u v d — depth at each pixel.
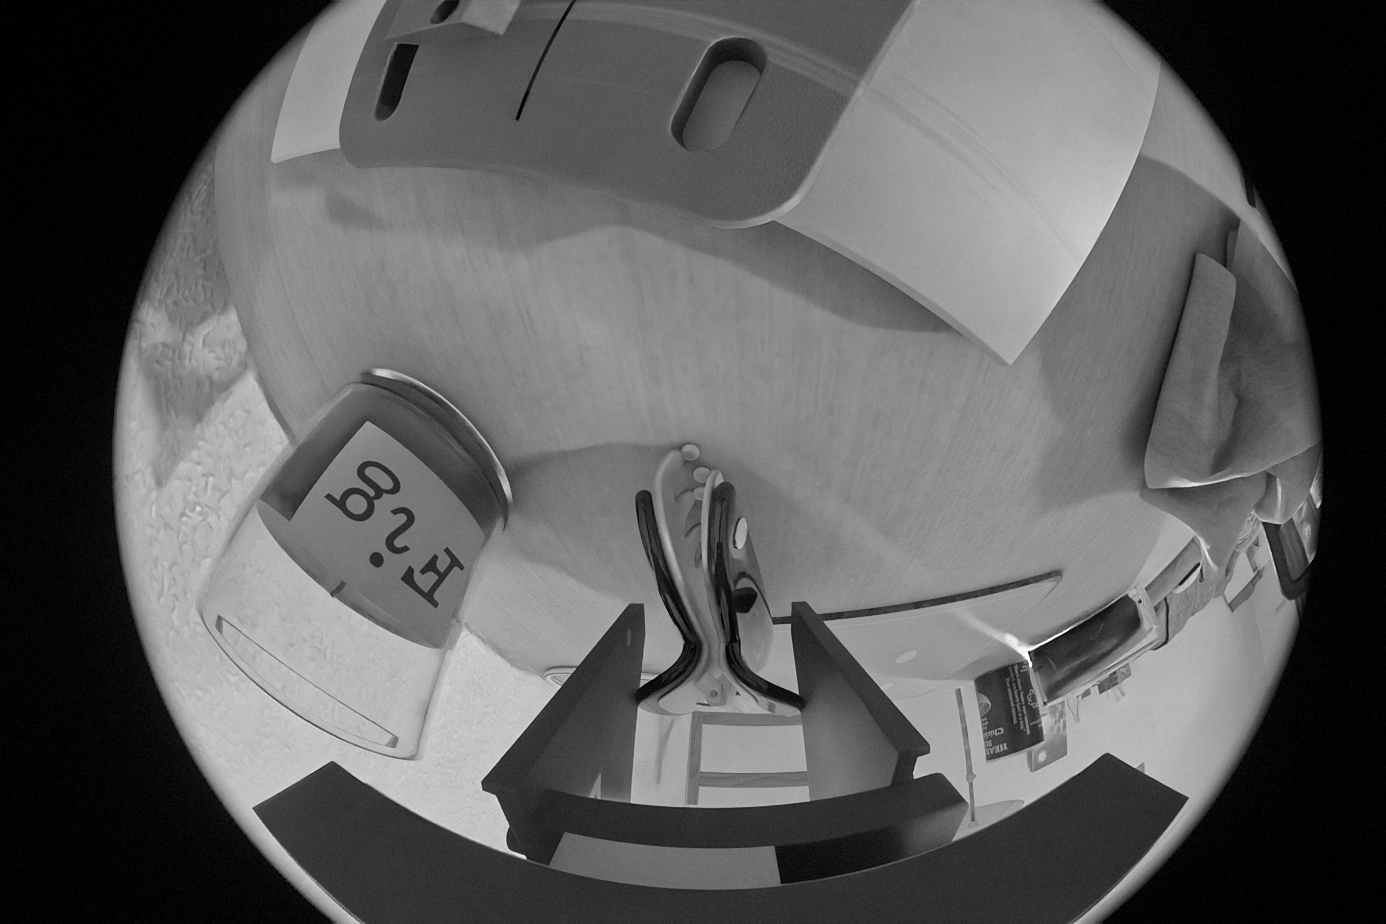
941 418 0.084
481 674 0.260
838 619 0.159
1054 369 0.069
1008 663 0.294
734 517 0.078
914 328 0.069
